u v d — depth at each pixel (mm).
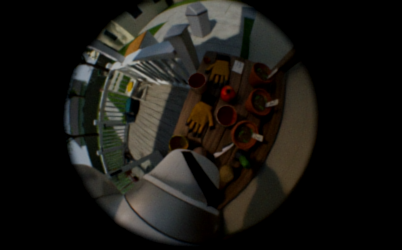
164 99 1424
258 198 125
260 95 213
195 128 356
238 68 299
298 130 97
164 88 1433
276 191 81
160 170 53
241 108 304
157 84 1499
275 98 206
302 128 82
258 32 396
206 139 351
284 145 143
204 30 997
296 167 62
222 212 219
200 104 345
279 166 128
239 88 306
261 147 225
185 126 384
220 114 333
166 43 352
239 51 972
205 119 338
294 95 125
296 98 115
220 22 1022
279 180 98
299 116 100
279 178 102
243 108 301
